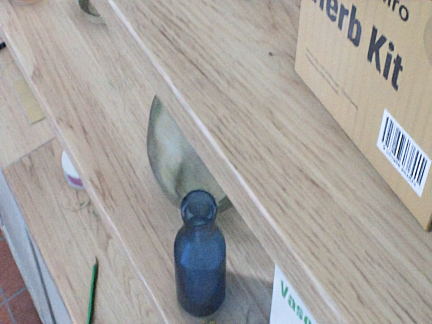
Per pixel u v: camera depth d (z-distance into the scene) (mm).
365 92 386
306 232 377
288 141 418
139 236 772
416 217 380
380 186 397
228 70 456
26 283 1974
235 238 771
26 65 943
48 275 1257
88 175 825
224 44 471
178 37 476
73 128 872
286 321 620
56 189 1256
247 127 425
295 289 383
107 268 1155
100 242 1186
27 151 1311
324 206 388
